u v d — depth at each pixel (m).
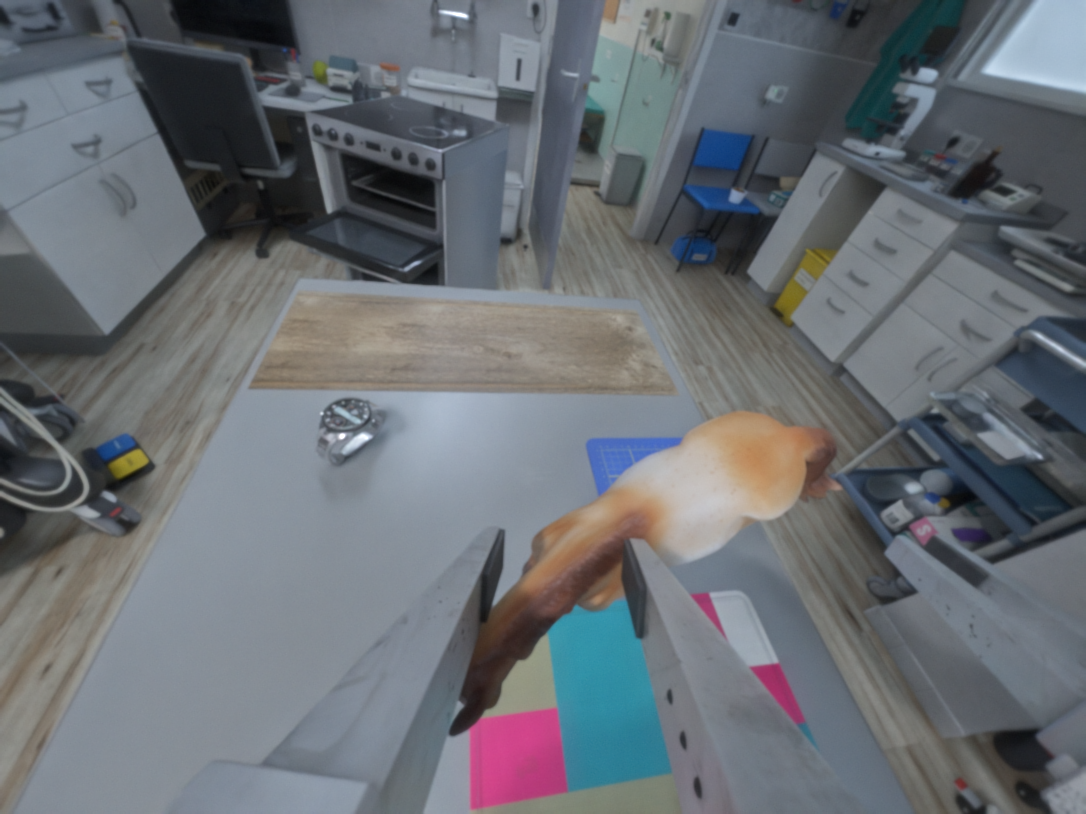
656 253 3.028
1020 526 1.002
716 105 2.549
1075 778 0.151
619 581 0.152
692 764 0.070
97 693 0.294
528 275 2.511
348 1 2.017
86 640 0.969
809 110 2.634
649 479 0.171
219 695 0.303
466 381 0.574
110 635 0.318
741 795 0.054
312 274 2.171
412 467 0.465
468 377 0.581
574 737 0.316
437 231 1.594
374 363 0.572
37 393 1.417
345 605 0.357
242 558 0.371
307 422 0.486
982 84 1.940
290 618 0.344
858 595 1.347
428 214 1.703
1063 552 0.881
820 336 2.216
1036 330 0.978
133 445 1.295
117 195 1.518
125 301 1.601
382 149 1.397
